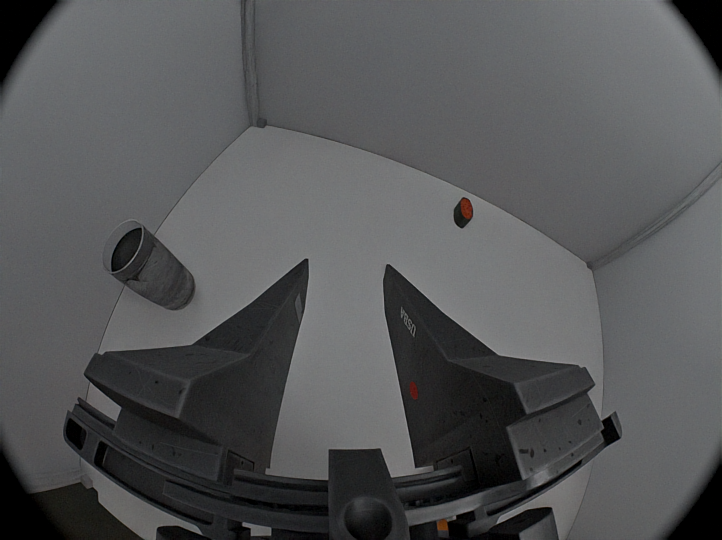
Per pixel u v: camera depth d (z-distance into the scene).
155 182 0.254
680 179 0.149
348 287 0.326
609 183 0.293
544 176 0.368
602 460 0.220
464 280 0.372
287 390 0.250
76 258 0.139
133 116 0.158
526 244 0.456
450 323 0.065
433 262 0.374
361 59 0.292
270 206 0.357
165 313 0.248
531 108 0.269
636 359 0.268
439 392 0.054
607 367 0.350
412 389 0.069
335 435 0.237
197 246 0.301
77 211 0.127
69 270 0.129
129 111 0.147
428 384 0.060
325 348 0.283
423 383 0.063
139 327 0.227
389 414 0.261
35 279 0.073
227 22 0.195
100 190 0.155
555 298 0.409
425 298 0.077
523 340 0.346
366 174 0.433
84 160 0.114
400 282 0.086
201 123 0.295
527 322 0.365
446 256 0.386
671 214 0.212
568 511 0.180
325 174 0.411
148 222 0.268
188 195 0.334
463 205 0.405
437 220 0.418
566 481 0.222
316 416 0.243
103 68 0.073
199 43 0.182
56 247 0.103
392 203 0.412
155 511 0.107
